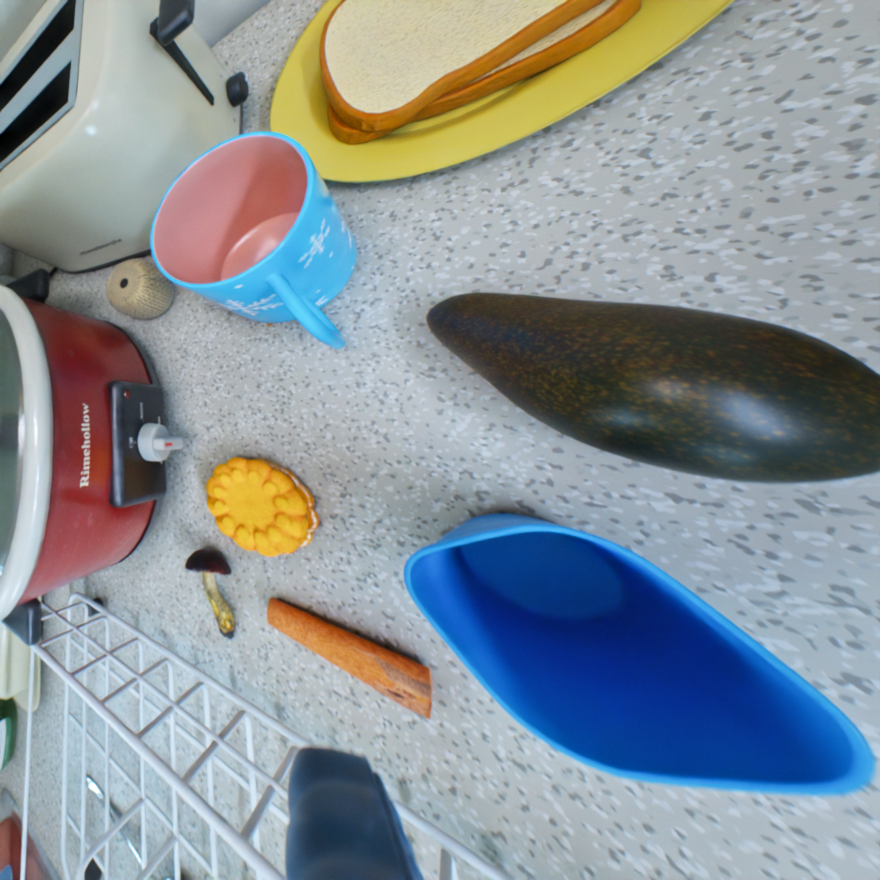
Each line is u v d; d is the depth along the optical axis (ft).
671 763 0.369
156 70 0.767
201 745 0.901
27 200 1.000
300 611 0.804
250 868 0.856
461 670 0.653
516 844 0.601
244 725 0.891
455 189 0.730
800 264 0.498
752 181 0.527
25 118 0.973
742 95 0.542
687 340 0.431
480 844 0.625
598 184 0.612
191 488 1.060
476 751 0.635
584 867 0.560
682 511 0.530
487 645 0.500
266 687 0.865
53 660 0.897
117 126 0.759
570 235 0.624
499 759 0.618
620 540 0.559
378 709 0.723
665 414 0.429
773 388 0.393
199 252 0.952
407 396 0.740
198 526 1.031
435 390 0.712
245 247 1.007
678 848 0.514
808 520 0.477
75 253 1.320
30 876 1.355
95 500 0.847
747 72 0.542
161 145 0.821
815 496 0.476
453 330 0.634
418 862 0.672
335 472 0.810
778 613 0.483
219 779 0.921
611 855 0.546
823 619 0.467
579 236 0.618
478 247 0.696
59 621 1.408
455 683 0.657
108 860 1.055
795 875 0.468
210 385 1.054
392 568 0.728
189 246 0.916
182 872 0.966
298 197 0.834
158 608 1.095
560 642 0.539
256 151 0.707
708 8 0.539
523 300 0.582
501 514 0.610
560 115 0.614
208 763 0.875
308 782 0.284
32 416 0.740
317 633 0.758
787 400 0.388
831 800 0.458
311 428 0.854
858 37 0.498
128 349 1.103
